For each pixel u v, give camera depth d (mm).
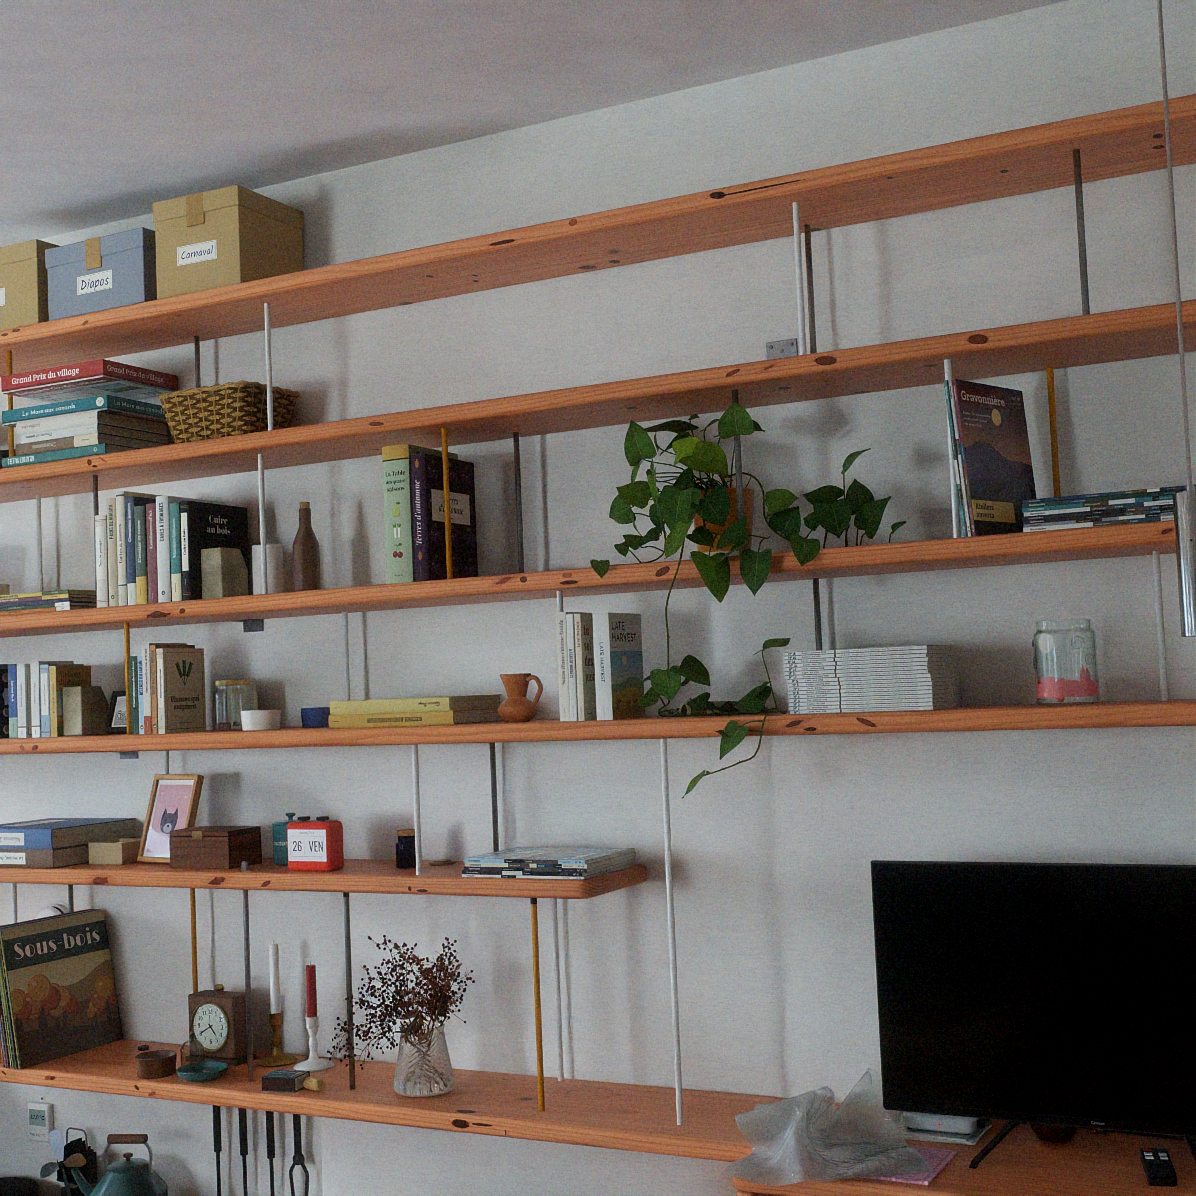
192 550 3505
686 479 2998
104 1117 3889
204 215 3495
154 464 3551
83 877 3581
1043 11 2906
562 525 3342
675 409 3122
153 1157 3812
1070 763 2843
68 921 3796
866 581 3029
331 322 3640
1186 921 2537
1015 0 2876
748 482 3042
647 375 3260
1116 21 2845
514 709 3143
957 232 2968
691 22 2912
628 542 3018
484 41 2958
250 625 3720
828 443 3073
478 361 3452
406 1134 3358
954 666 2873
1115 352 2737
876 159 2765
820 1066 3043
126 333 3696
